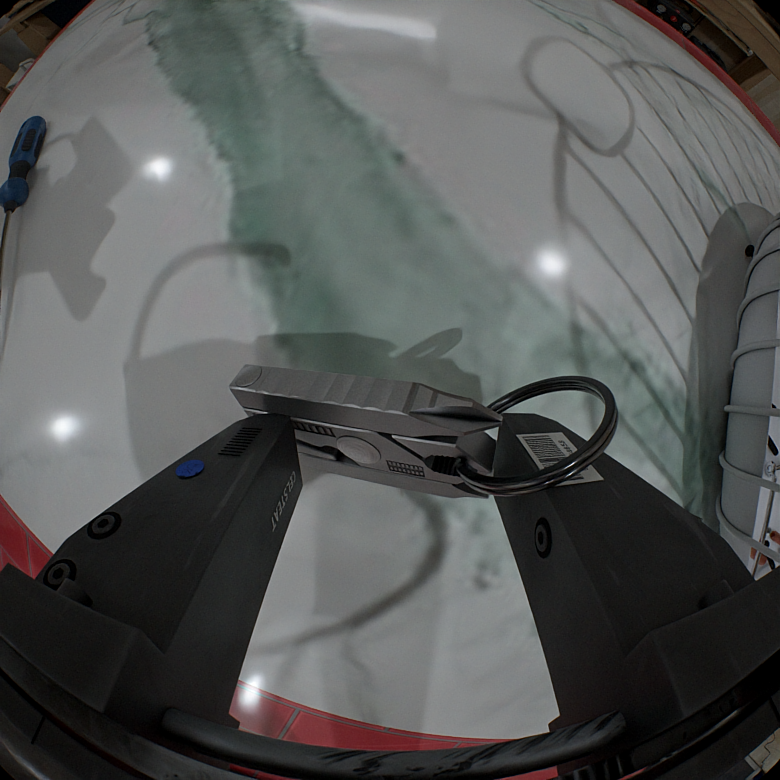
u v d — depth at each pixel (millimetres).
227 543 53
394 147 148
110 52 137
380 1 141
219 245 150
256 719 165
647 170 148
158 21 136
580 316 153
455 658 161
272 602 159
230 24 140
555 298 152
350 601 159
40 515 156
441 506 156
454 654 161
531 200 150
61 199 146
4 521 158
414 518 157
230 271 151
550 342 153
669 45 139
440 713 164
